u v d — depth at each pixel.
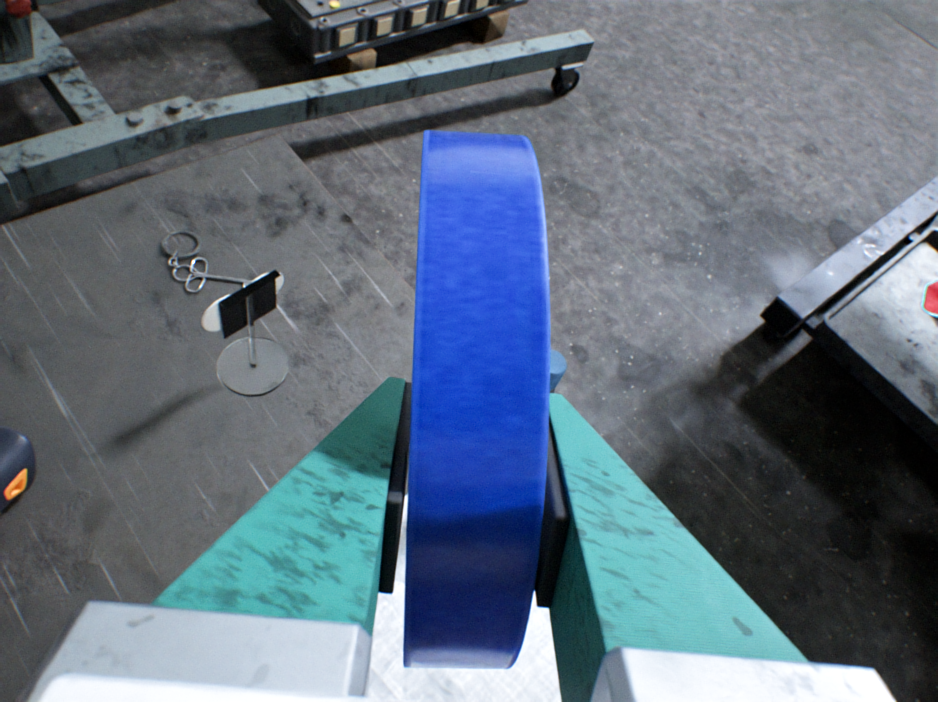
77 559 0.422
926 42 2.992
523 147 0.111
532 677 0.440
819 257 2.068
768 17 2.815
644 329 1.771
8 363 0.480
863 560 1.538
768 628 0.073
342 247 0.597
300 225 0.600
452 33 2.296
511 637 0.101
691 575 0.079
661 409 1.646
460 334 0.089
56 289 0.518
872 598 1.492
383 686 0.419
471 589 0.094
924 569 1.559
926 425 1.589
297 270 0.574
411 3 1.990
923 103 2.699
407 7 1.985
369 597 0.070
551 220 1.915
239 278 0.557
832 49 2.782
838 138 2.439
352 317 0.560
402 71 1.810
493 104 2.138
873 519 1.603
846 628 1.442
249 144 0.639
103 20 1.974
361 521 0.081
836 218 2.188
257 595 0.069
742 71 2.548
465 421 0.088
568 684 0.081
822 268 1.750
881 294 1.825
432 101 2.085
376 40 2.001
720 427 1.654
